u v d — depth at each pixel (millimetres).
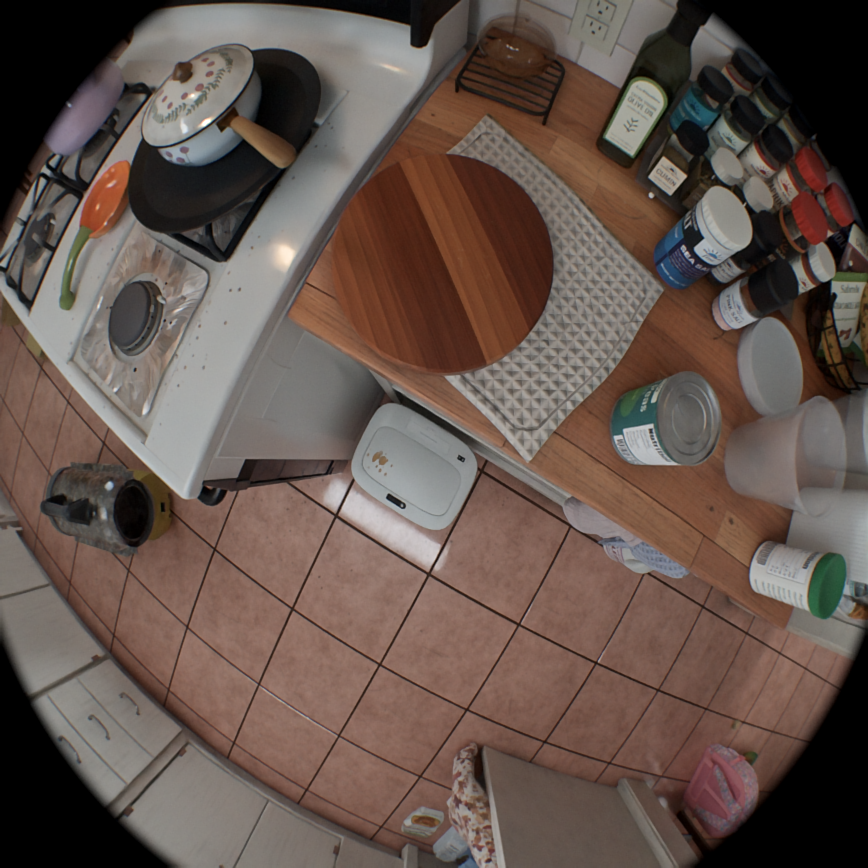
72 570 1313
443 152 452
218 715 1279
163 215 393
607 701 1272
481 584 1303
